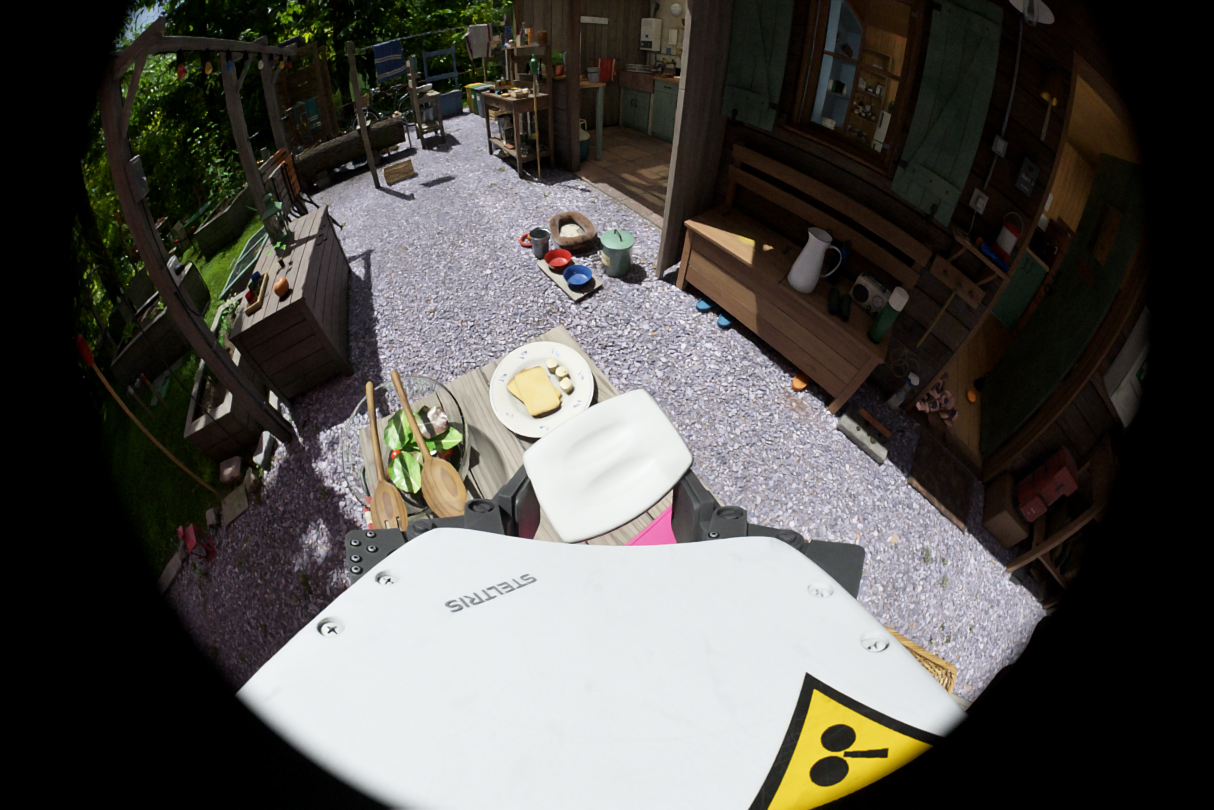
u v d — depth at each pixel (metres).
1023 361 0.710
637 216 2.626
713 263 1.643
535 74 2.508
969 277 0.782
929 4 0.525
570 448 0.119
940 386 1.173
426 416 0.432
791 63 1.215
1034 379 0.533
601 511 0.100
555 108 3.131
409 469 0.356
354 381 1.252
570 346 0.628
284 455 0.808
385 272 1.931
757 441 1.193
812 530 0.845
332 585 0.486
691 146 1.572
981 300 0.726
